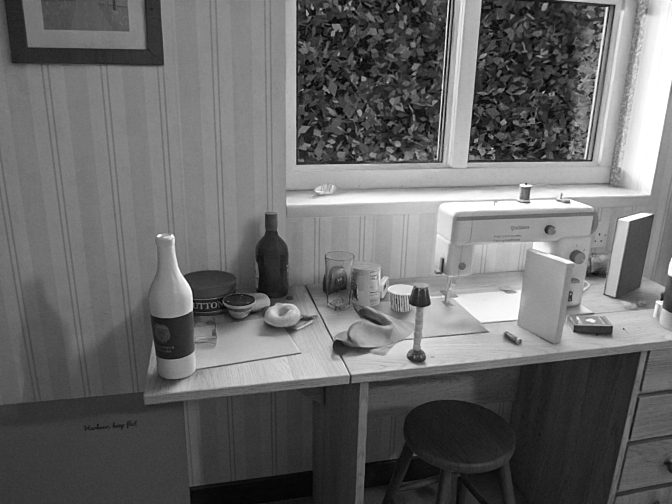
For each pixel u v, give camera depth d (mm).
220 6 1341
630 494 1446
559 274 1220
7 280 1420
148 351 1567
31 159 1347
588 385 1496
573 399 1563
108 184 1406
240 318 1351
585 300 1516
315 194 1670
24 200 1372
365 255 1630
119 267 1477
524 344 1255
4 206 1365
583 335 1305
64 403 1551
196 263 1522
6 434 1527
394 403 1757
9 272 1415
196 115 1405
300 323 1339
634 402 1349
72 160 1369
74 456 1579
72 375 1537
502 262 1746
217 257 1530
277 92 1433
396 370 1136
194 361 1099
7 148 1327
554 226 1370
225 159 1455
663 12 1699
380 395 1735
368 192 1716
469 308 1440
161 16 1314
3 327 1454
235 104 1418
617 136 1928
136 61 1316
